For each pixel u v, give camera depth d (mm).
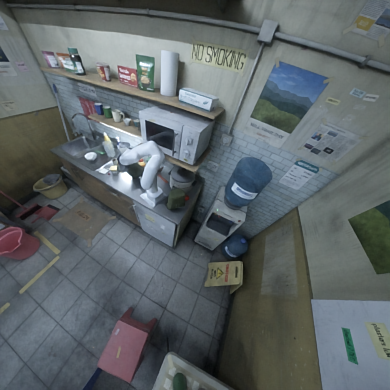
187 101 728
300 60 536
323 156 748
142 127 814
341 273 535
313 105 620
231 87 736
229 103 801
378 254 439
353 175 674
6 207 1496
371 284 422
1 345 855
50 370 839
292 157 843
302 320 596
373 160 594
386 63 427
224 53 639
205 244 1699
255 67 626
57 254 1367
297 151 804
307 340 529
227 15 537
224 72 699
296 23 468
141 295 1297
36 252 1330
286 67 573
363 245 499
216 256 1725
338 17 413
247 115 803
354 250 525
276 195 1102
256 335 817
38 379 798
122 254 1527
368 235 496
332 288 541
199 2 541
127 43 789
